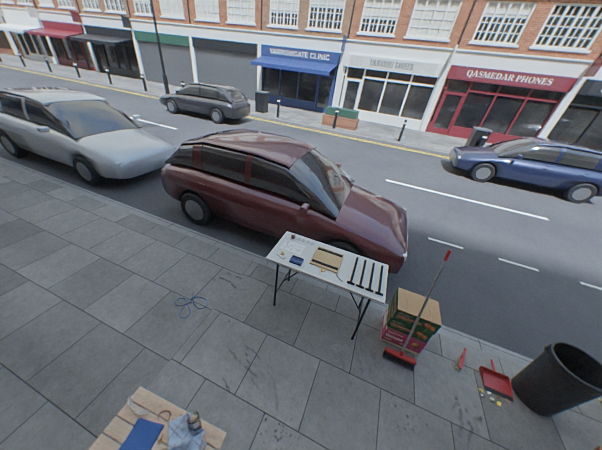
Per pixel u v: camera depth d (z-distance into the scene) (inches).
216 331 95.95
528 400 84.50
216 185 139.85
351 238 120.47
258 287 116.93
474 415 81.29
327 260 94.32
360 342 98.76
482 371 92.63
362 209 136.87
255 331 97.75
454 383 89.28
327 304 112.95
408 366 91.98
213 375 82.67
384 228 127.56
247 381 82.27
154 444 46.92
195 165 145.24
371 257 120.57
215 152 136.96
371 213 136.13
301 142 158.28
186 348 89.21
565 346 81.68
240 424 72.43
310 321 104.38
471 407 83.22
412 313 87.61
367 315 110.24
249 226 143.15
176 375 81.46
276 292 105.67
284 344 94.53
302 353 92.35
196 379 81.11
